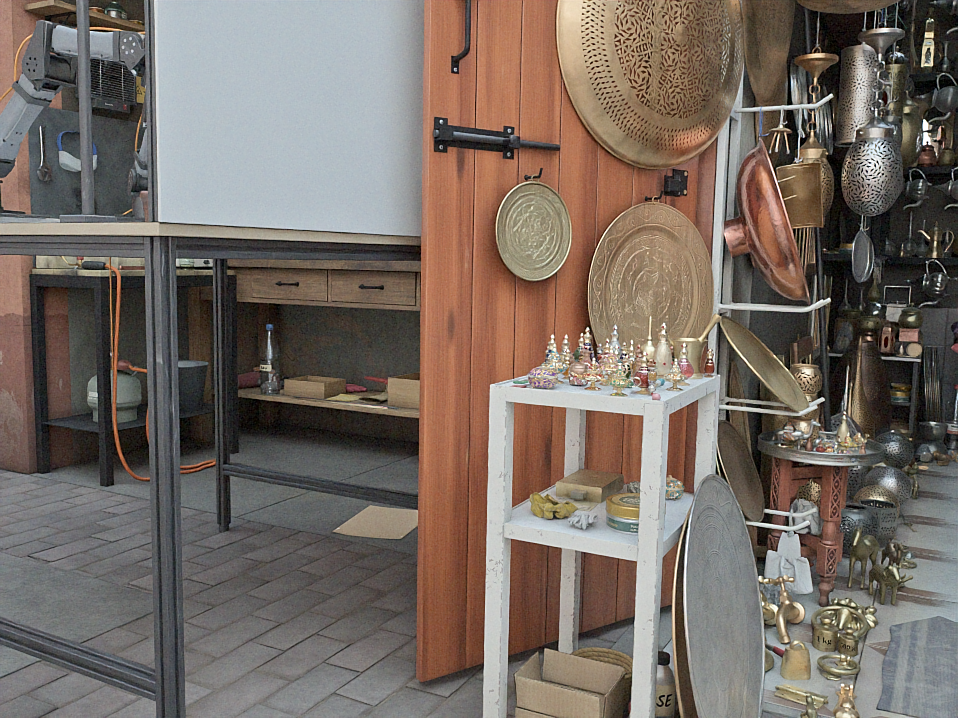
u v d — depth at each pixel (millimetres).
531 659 1614
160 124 1227
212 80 1305
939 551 2723
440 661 1797
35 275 3365
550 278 1860
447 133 1649
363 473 3571
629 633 2084
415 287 3469
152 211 1249
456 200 1701
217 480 2778
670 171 2038
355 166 1624
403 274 3486
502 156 1754
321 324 4394
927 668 1917
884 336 4076
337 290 3645
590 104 1836
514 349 1825
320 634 2052
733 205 2226
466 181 1710
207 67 1294
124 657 1917
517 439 1854
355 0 1588
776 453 2266
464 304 1738
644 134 1899
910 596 2348
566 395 1404
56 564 2467
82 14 1328
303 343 4459
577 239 1893
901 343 4077
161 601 1338
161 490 1306
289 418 4548
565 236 1835
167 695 1342
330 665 1895
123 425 3413
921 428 4101
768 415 2648
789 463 2271
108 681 1407
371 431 4311
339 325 4342
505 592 1506
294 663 1901
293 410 4530
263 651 1952
